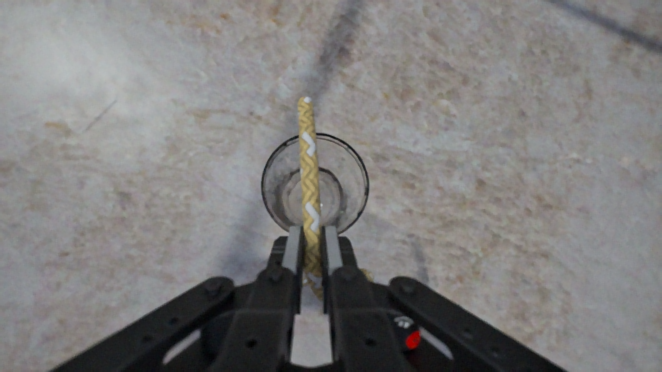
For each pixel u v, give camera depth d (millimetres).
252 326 59
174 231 290
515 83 355
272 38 334
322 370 56
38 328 265
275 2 341
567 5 381
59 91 301
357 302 74
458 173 329
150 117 306
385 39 347
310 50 336
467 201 324
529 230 326
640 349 316
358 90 333
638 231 339
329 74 333
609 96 365
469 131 338
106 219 286
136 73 312
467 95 346
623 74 372
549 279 319
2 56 301
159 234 288
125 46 316
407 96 338
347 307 72
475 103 345
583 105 359
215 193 300
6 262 271
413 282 81
